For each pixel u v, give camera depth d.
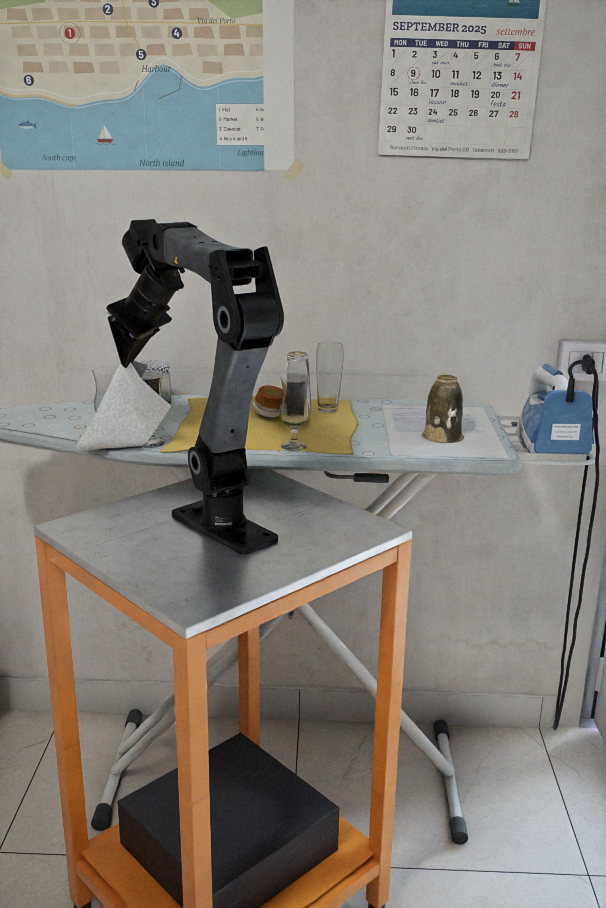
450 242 1.834
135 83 1.749
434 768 2.083
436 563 2.090
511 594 2.112
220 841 1.535
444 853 1.842
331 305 1.888
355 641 2.171
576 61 1.708
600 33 1.690
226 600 1.214
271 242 1.847
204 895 1.314
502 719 2.223
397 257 1.848
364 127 1.763
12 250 1.872
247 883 1.485
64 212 1.841
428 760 2.109
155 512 1.480
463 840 1.860
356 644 2.174
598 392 1.933
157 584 1.253
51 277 1.888
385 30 1.696
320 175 1.797
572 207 1.801
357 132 1.767
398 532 1.422
